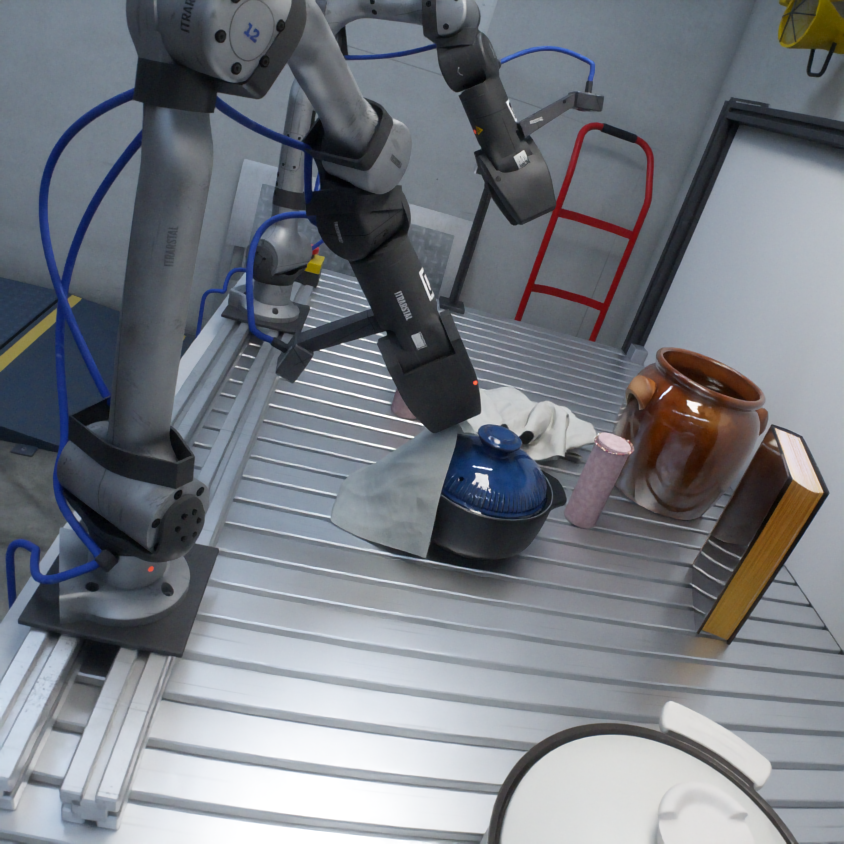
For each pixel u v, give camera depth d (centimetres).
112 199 237.7
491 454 79.8
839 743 71.3
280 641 61.7
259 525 74.9
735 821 41.1
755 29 229.4
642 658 75.0
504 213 103.2
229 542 70.9
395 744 55.9
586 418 129.8
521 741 60.2
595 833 40.7
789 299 118.2
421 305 67.7
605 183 259.1
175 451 52.4
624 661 73.8
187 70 38.6
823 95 185.8
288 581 68.8
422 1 88.7
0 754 39.9
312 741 53.6
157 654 51.4
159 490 48.2
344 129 54.1
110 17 209.5
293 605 66.2
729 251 142.1
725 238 144.9
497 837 42.4
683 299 157.8
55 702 46.9
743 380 109.1
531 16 227.7
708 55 240.5
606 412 135.6
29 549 53.6
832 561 93.8
